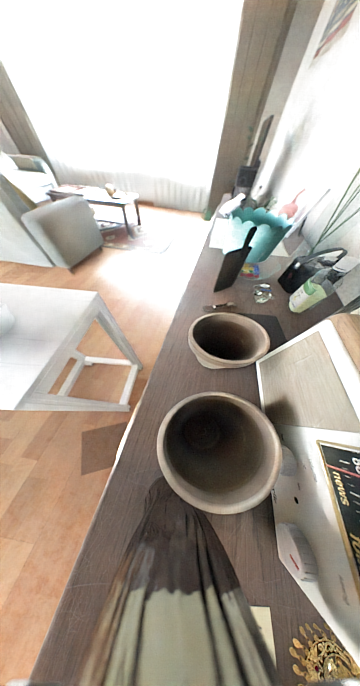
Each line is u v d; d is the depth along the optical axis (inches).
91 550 6.24
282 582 6.09
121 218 94.27
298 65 73.85
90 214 65.40
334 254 21.50
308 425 5.84
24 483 29.26
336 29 40.90
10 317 13.74
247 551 6.49
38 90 87.23
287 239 26.93
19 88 88.22
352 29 33.60
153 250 86.16
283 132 71.16
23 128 98.79
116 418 36.63
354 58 29.77
